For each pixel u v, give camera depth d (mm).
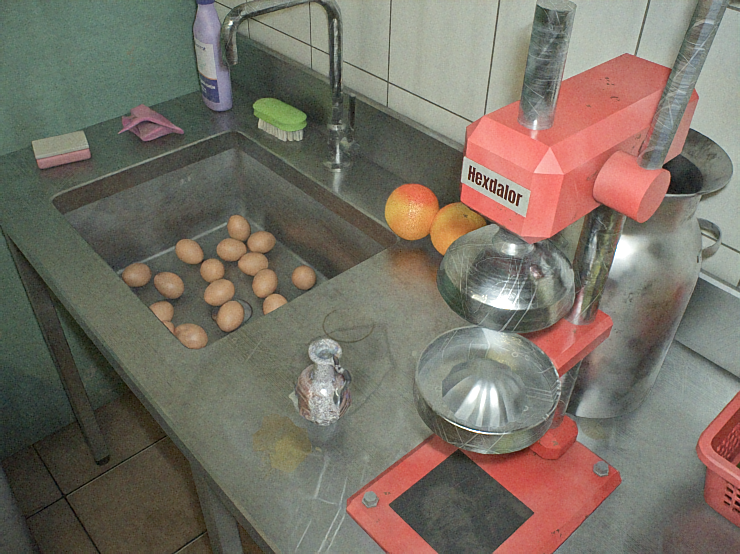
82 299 919
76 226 1171
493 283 439
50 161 1168
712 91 719
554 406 516
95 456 1679
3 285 1481
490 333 584
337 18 1023
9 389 1623
